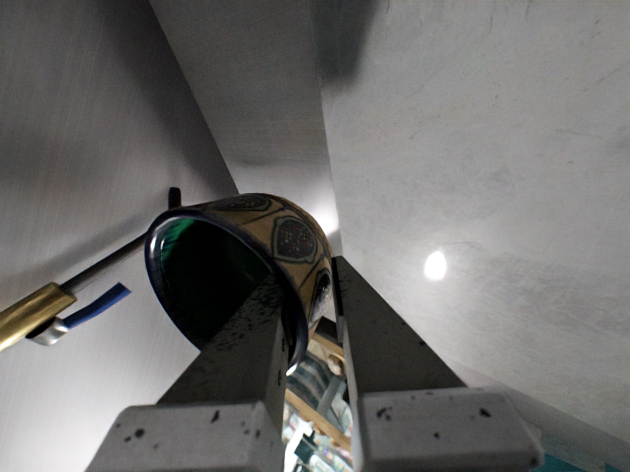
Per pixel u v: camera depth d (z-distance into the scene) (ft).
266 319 0.230
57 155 0.636
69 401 0.803
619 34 0.247
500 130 0.354
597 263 0.396
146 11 0.711
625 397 0.539
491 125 0.356
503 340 0.642
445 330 0.763
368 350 0.193
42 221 0.644
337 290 0.272
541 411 0.771
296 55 0.463
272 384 0.189
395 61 0.371
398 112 0.417
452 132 0.390
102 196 0.736
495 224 0.449
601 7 0.243
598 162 0.317
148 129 0.792
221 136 0.779
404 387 0.165
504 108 0.335
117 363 0.901
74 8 0.596
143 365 0.990
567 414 0.707
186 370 0.187
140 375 0.990
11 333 0.560
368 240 0.688
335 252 0.847
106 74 0.674
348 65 0.413
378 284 0.809
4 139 0.559
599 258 0.389
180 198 0.904
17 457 0.727
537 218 0.402
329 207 0.704
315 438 26.301
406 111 0.409
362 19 0.360
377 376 0.174
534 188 0.377
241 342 0.208
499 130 0.354
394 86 0.394
